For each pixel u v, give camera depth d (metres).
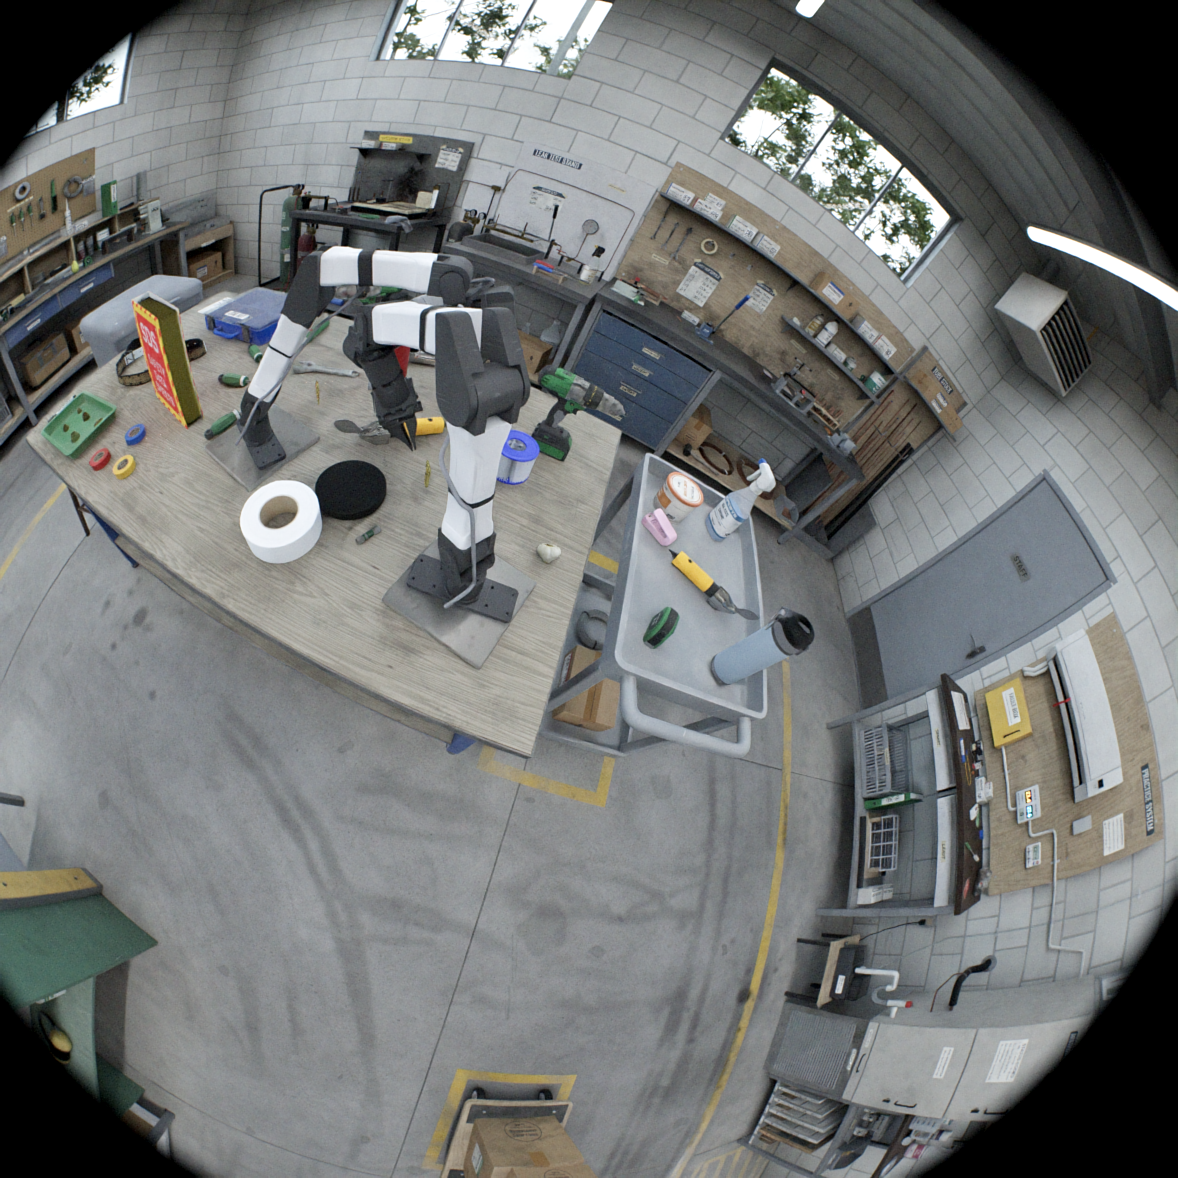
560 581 0.793
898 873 1.270
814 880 1.425
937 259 1.102
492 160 1.536
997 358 1.305
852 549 2.875
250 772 0.933
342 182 1.631
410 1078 0.509
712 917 1.200
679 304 2.145
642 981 0.976
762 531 2.755
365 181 1.634
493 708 0.615
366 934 0.813
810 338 1.875
